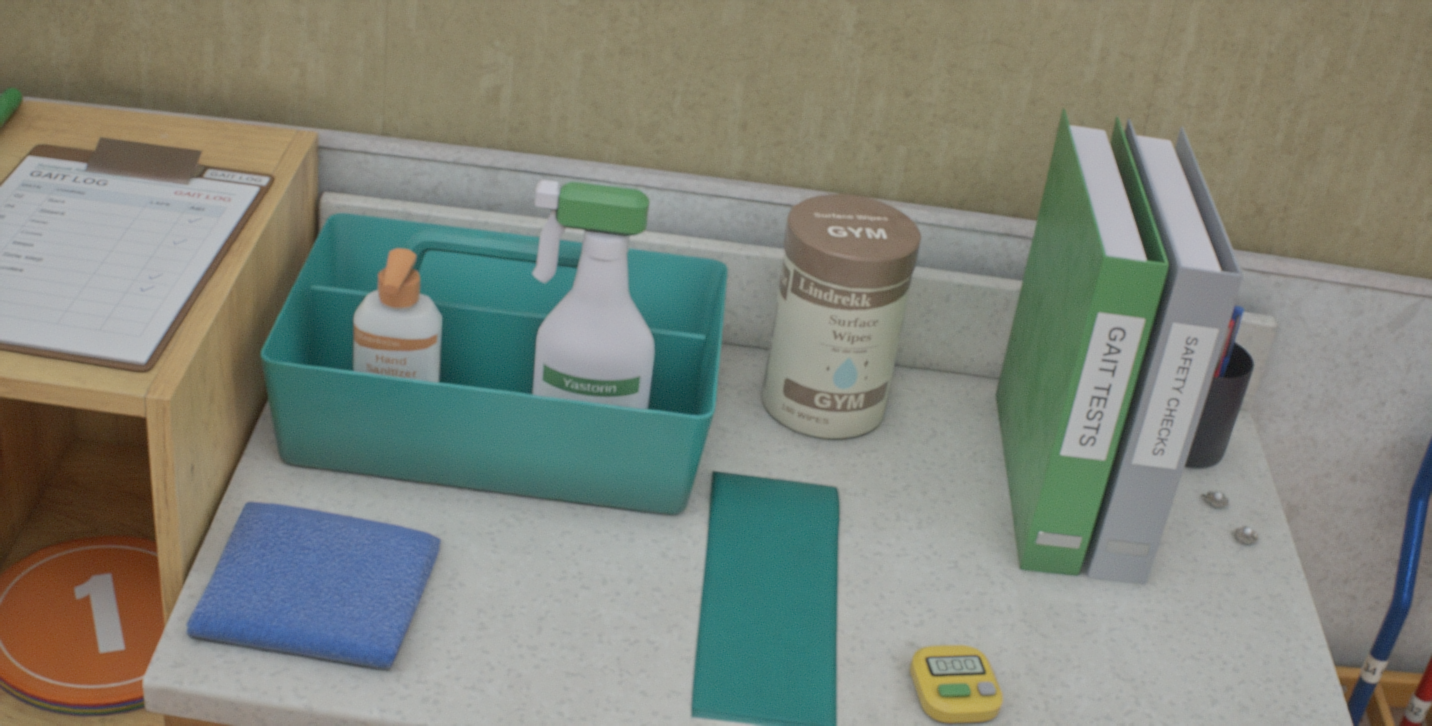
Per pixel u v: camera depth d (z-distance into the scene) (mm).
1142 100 1565
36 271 1327
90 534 1659
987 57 1551
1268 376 1705
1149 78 1553
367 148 1614
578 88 1585
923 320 1649
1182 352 1320
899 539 1455
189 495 1302
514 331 1482
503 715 1229
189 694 1209
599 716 1241
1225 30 1524
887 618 1369
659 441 1389
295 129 1589
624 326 1390
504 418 1384
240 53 1579
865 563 1423
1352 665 1902
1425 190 1596
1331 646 1888
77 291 1310
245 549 1309
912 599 1392
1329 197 1606
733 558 1406
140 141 1537
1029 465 1455
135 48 1579
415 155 1616
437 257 1587
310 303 1508
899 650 1339
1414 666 1901
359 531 1341
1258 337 1641
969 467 1553
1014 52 1547
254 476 1417
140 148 1489
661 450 1395
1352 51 1527
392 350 1403
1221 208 1619
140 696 1469
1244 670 1363
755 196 1624
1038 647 1360
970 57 1552
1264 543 1509
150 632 1533
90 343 1255
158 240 1387
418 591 1305
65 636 1512
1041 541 1421
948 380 1668
